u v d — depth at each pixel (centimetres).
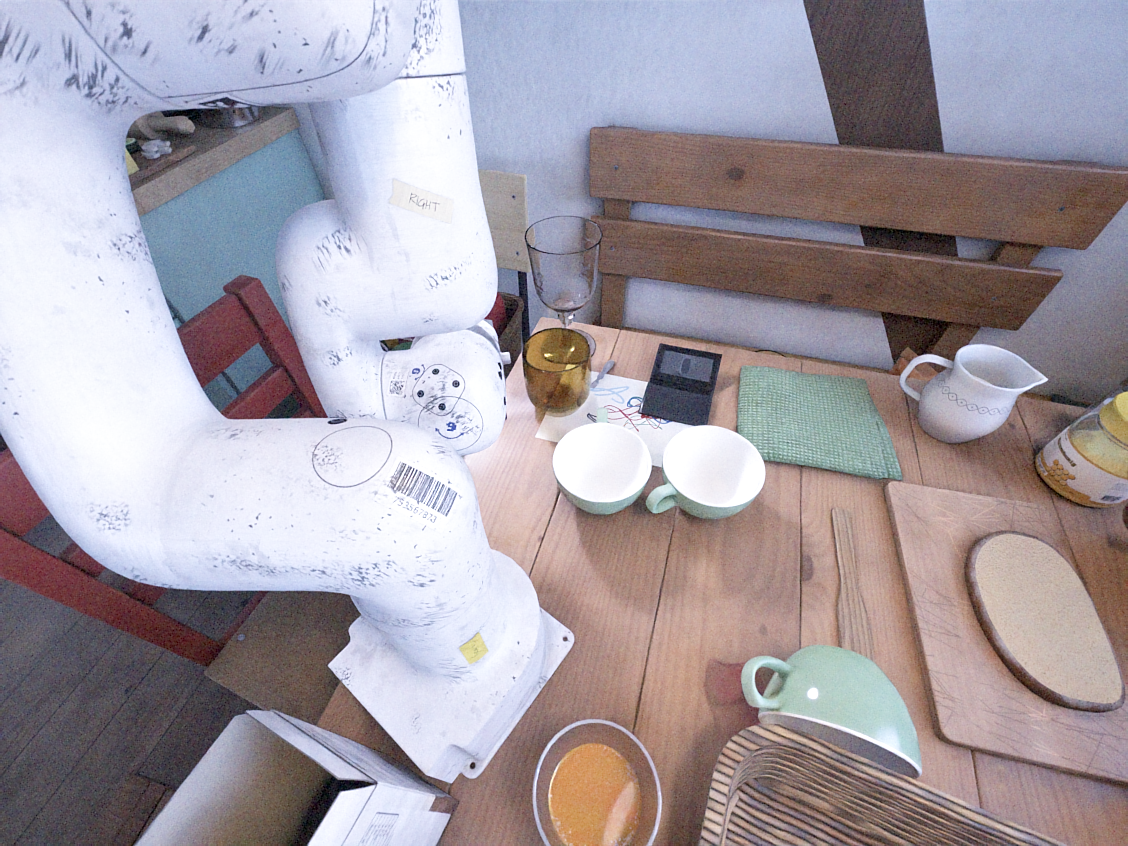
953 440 52.4
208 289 91.5
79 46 13.7
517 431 57.1
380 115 21.5
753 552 46.1
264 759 23.7
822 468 51.9
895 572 44.3
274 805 25.6
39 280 16.7
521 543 47.7
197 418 21.8
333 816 18.7
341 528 18.8
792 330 102.6
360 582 20.2
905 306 86.9
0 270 15.9
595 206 95.6
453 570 22.3
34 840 92.6
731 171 79.3
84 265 17.8
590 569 45.7
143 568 19.7
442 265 26.1
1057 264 78.6
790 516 48.4
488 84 85.0
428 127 22.5
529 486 52.0
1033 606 39.7
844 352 102.6
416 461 19.8
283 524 18.8
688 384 60.3
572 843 30.7
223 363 60.4
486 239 27.9
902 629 41.1
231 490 19.0
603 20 73.3
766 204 81.4
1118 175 64.8
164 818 18.9
